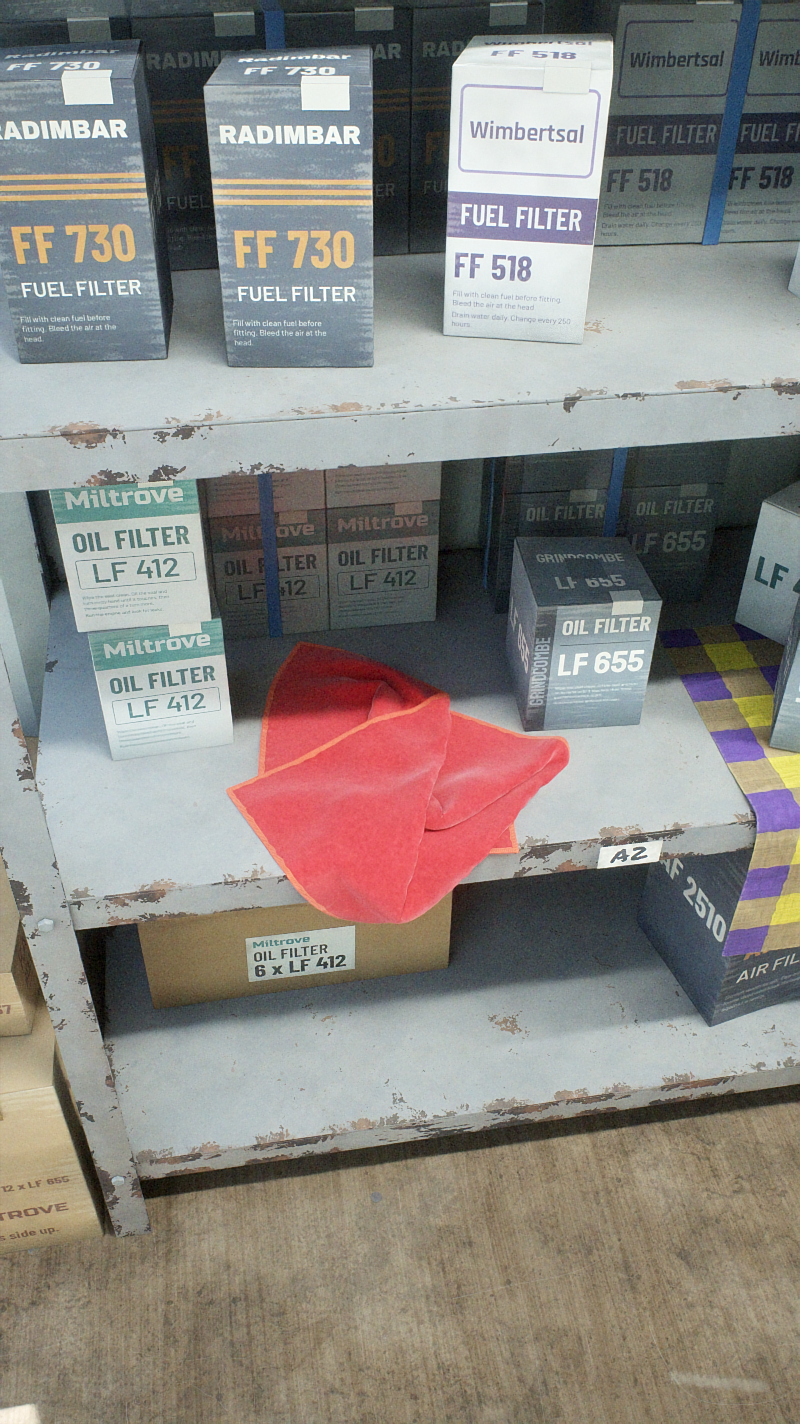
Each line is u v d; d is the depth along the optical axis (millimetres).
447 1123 1165
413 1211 1221
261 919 1184
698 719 1036
